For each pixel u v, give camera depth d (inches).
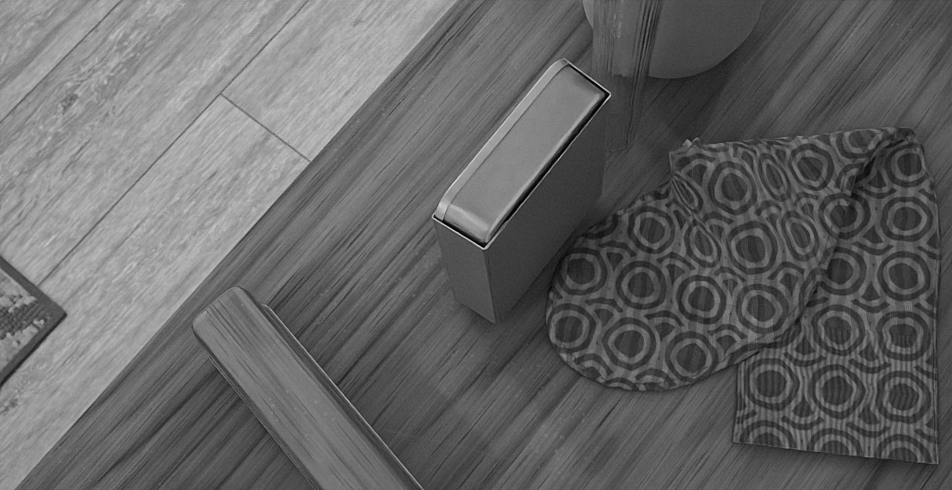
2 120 52.21
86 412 17.84
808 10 19.30
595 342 17.43
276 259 18.46
